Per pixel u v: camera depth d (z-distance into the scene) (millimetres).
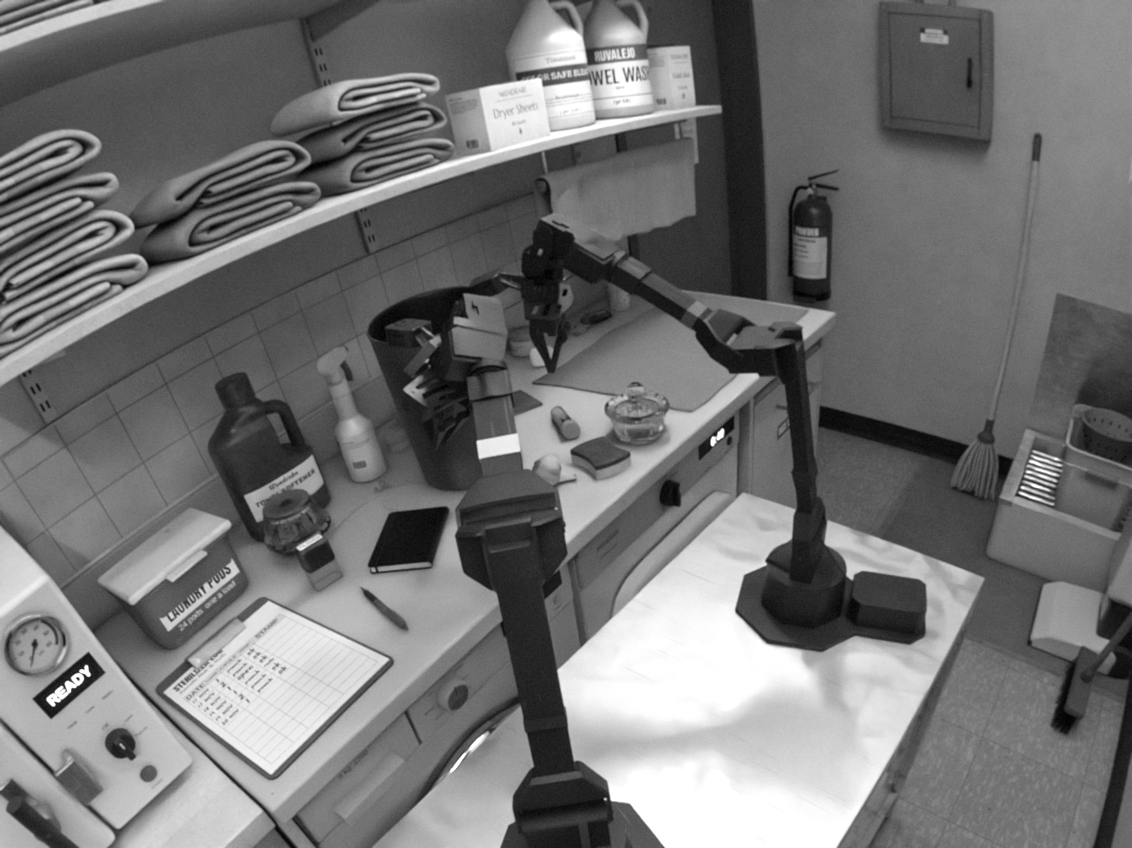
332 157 835
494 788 938
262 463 1085
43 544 989
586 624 1276
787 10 1651
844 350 2517
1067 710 1562
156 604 958
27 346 625
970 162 1689
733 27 1748
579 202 1188
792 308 1545
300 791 806
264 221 777
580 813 725
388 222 1222
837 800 831
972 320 2081
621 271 793
